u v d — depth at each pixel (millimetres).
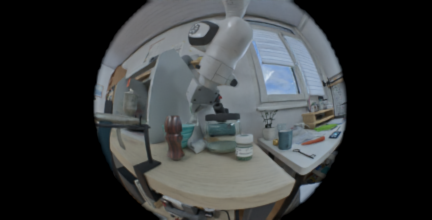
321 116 452
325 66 545
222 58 165
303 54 672
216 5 717
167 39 1004
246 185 69
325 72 586
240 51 164
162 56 271
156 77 254
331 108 382
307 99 548
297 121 619
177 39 956
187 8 693
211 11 837
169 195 56
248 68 753
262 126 660
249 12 815
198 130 254
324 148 134
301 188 63
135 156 98
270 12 695
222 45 153
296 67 672
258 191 54
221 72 181
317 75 605
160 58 261
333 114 370
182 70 461
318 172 215
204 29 147
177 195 56
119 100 346
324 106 448
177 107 408
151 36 1007
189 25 1007
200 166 123
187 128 208
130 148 123
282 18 721
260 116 675
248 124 676
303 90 630
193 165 125
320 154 124
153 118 239
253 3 607
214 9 799
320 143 188
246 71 750
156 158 124
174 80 382
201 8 750
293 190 135
